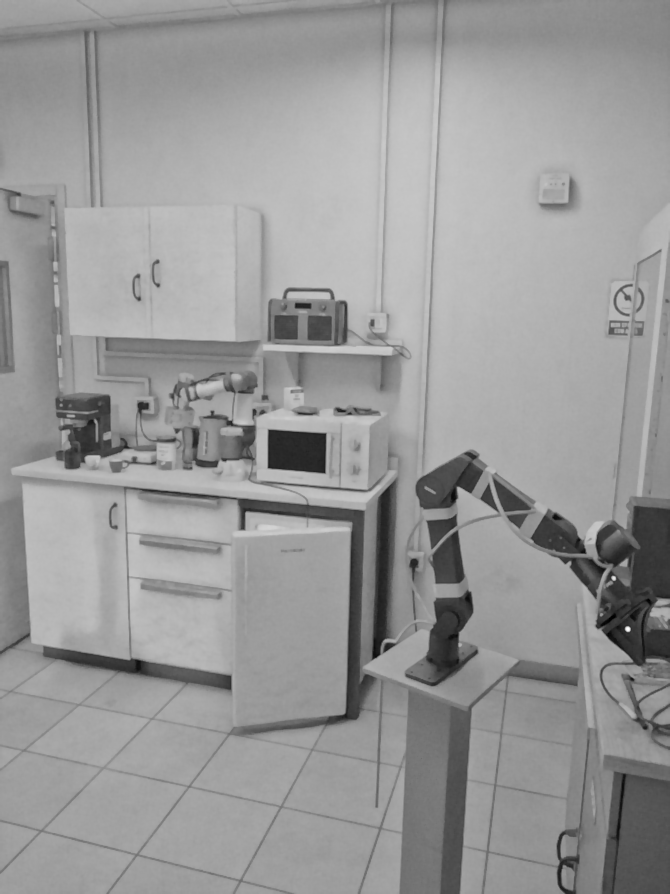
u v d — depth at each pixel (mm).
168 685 3121
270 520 2855
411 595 3346
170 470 3126
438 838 1512
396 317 3142
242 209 3016
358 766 2595
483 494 1387
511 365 3043
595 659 1535
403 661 1510
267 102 3134
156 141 3305
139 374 3537
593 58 2762
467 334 3071
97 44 3302
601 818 1328
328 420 2835
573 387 2990
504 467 3126
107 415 3344
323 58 3037
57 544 3142
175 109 3253
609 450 2994
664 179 2767
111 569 3087
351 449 2795
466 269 3026
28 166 3507
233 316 3027
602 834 1296
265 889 2035
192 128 3247
